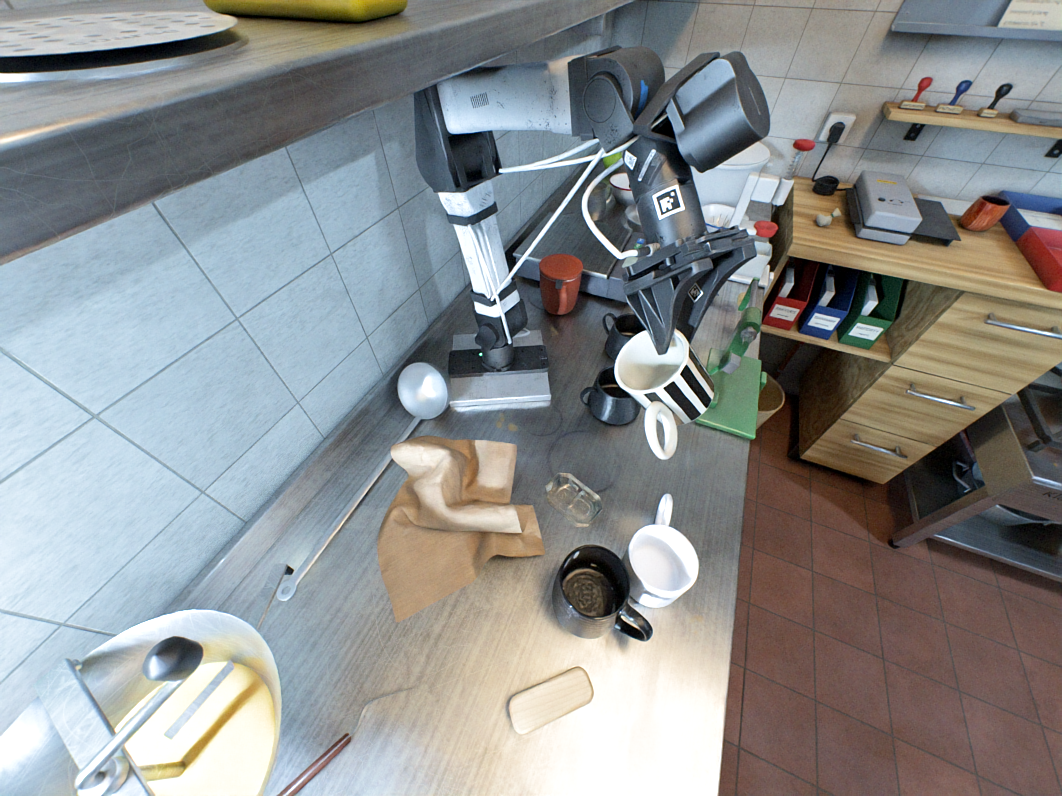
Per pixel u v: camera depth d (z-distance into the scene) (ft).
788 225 3.797
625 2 1.553
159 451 1.342
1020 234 3.387
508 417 2.384
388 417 2.381
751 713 3.773
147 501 1.356
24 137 0.327
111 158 0.377
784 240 3.755
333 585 1.769
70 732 0.932
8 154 0.322
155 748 1.078
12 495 1.045
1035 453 3.509
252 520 1.761
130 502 1.308
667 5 3.837
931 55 3.407
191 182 0.441
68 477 1.140
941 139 3.733
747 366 2.614
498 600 1.732
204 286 1.314
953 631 4.220
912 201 3.390
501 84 1.330
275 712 1.104
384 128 1.796
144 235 1.130
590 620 1.438
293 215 1.524
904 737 3.663
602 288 3.058
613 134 1.164
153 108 0.394
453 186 1.658
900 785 3.457
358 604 1.720
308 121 0.541
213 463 1.534
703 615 1.696
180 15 0.616
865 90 3.707
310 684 1.537
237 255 1.380
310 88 0.529
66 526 1.171
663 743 1.428
